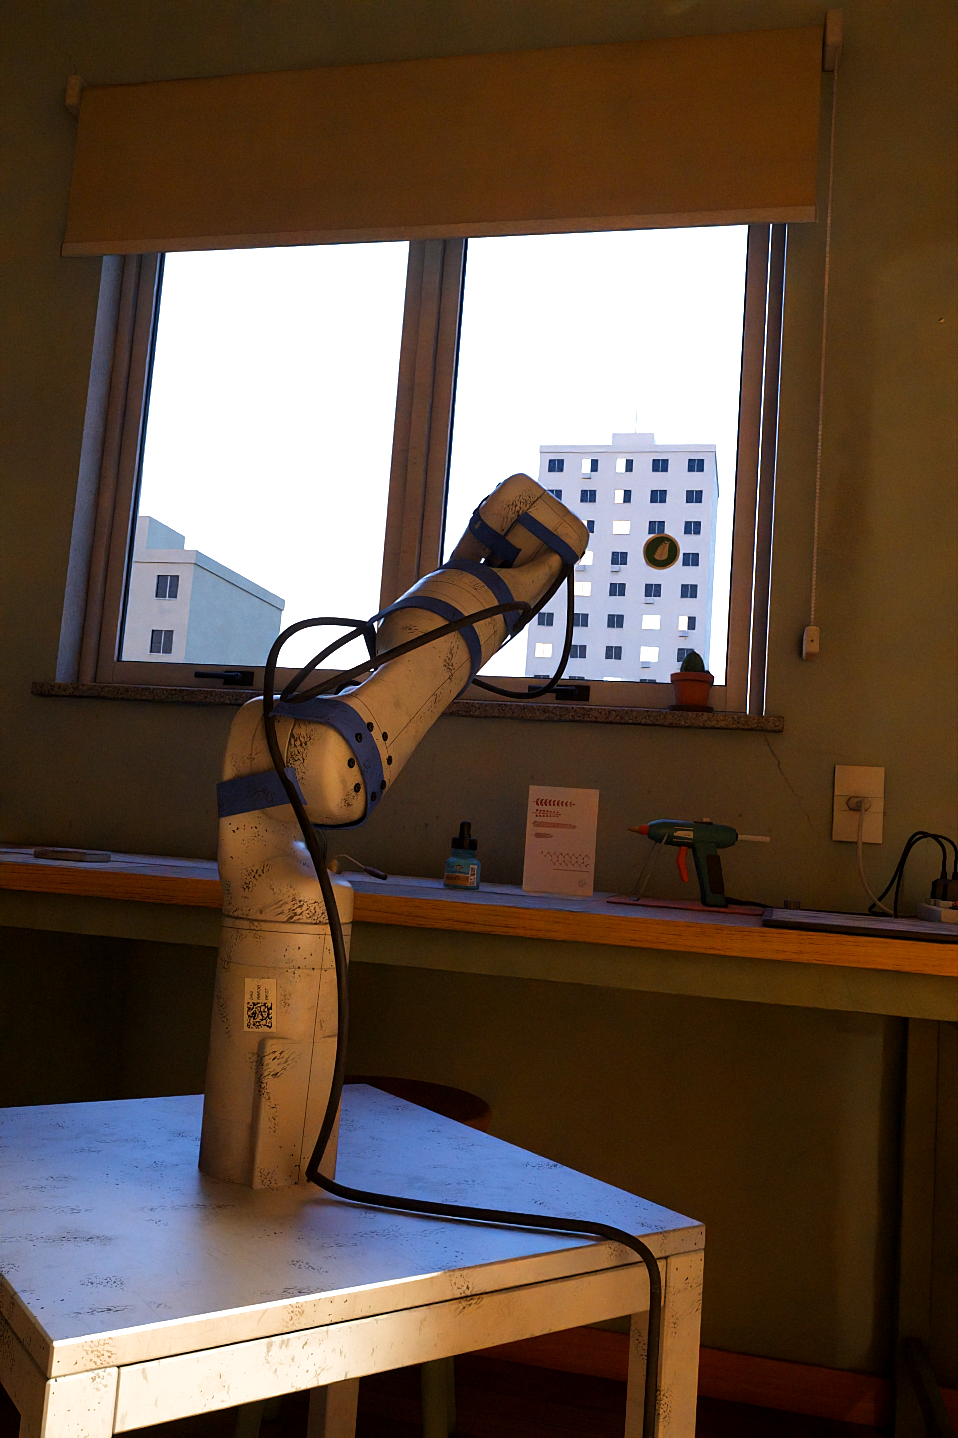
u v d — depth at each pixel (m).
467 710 2.004
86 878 1.412
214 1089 0.797
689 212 1.979
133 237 2.224
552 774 1.988
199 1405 0.564
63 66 2.394
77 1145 0.838
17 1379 0.560
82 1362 0.532
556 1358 1.860
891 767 1.868
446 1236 0.704
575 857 1.697
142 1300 0.578
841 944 1.211
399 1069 1.985
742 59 1.998
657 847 1.934
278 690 2.216
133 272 2.383
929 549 1.896
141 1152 0.832
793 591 1.936
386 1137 0.923
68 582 2.251
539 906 1.316
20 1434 0.542
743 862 1.901
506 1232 0.719
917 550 1.900
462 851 1.624
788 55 1.981
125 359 2.363
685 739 1.946
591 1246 0.708
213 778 2.126
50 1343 0.527
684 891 1.916
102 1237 0.660
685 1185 1.860
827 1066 1.834
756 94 1.984
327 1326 0.607
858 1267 1.789
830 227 1.997
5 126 2.408
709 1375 1.806
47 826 2.189
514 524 1.127
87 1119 0.911
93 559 2.321
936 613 1.881
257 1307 0.582
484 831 2.003
